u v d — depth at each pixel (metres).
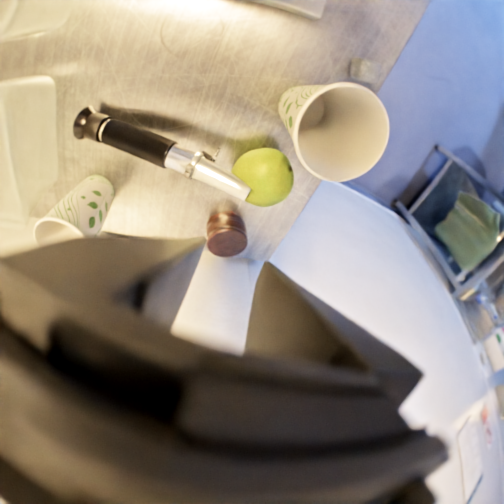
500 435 0.292
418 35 0.486
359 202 1.067
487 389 0.474
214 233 0.286
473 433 0.286
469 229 0.747
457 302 0.823
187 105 0.190
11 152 0.160
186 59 0.150
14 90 0.104
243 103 0.195
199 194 0.279
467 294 0.819
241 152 0.241
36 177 0.204
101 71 0.137
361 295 0.508
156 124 0.200
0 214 0.242
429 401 0.344
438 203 1.172
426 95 0.761
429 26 0.414
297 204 0.308
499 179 1.160
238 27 0.130
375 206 1.192
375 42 0.132
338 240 0.649
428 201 1.157
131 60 0.138
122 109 0.177
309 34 0.135
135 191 0.261
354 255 0.631
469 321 0.761
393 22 0.106
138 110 0.183
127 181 0.247
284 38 0.140
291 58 0.158
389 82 0.750
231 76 0.171
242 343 0.311
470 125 0.833
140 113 0.186
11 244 0.230
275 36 0.139
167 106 0.186
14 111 0.123
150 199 0.274
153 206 0.283
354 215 0.880
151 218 0.298
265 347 0.066
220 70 0.165
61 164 0.204
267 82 0.178
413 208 1.219
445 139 0.965
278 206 0.308
